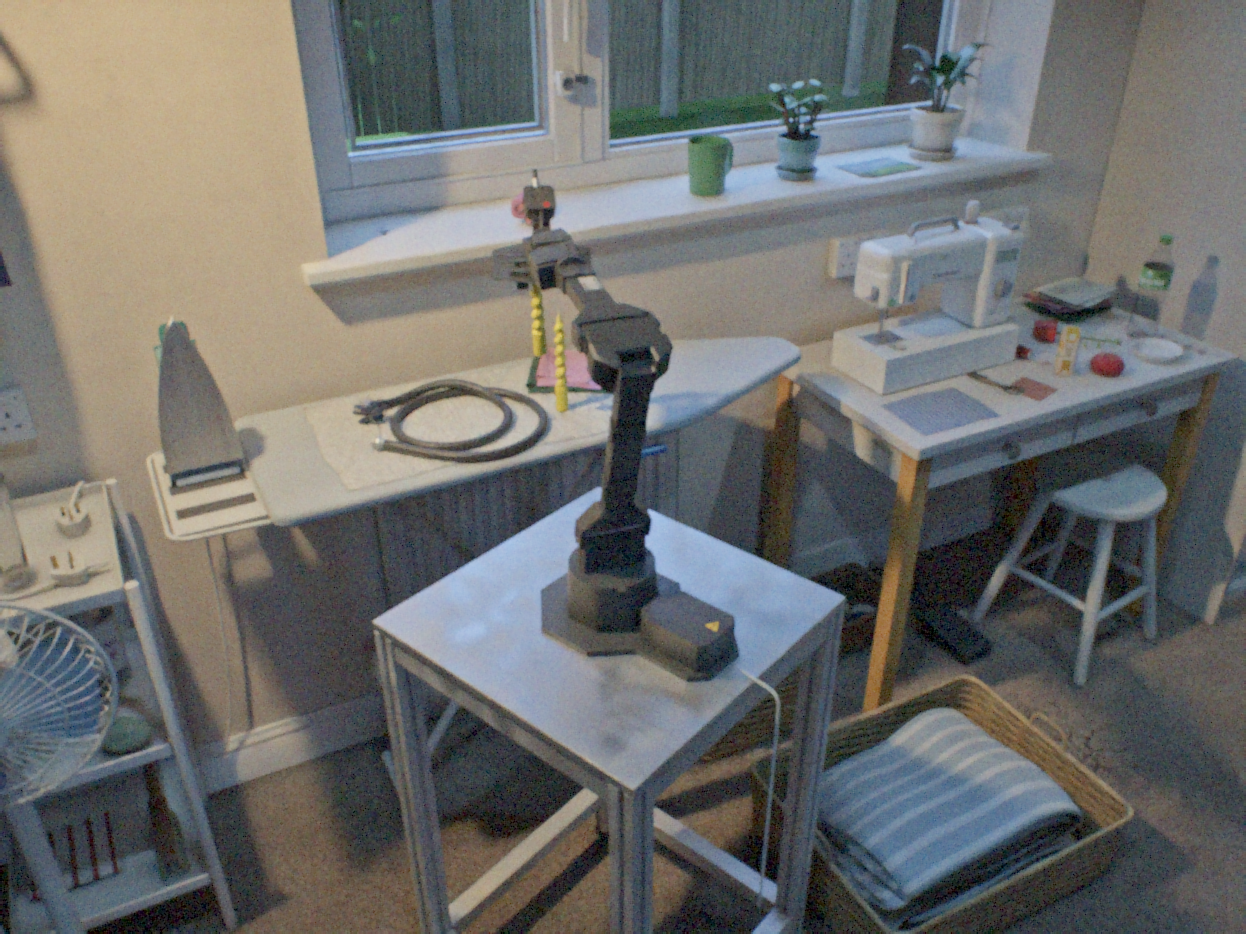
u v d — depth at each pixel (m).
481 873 2.081
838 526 2.853
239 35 1.648
